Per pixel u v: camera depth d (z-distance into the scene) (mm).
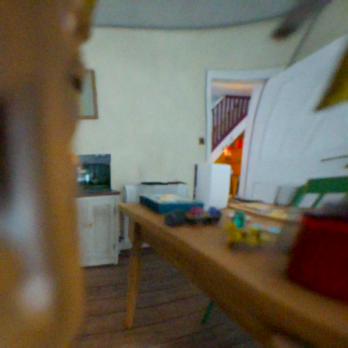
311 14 173
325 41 1339
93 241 1663
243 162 1925
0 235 95
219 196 621
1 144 76
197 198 659
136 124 1643
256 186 1773
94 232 1643
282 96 1430
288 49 1442
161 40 1343
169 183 1649
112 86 1504
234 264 267
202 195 632
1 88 70
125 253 1977
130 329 1005
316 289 177
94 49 1362
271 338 199
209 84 1487
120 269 1673
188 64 1426
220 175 590
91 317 1138
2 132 74
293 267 197
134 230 787
